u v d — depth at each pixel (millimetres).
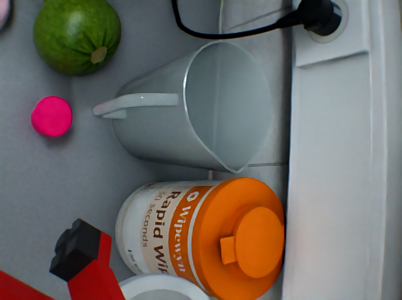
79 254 148
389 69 388
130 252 476
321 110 428
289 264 429
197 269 387
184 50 596
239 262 390
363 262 366
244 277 406
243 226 396
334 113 415
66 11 401
